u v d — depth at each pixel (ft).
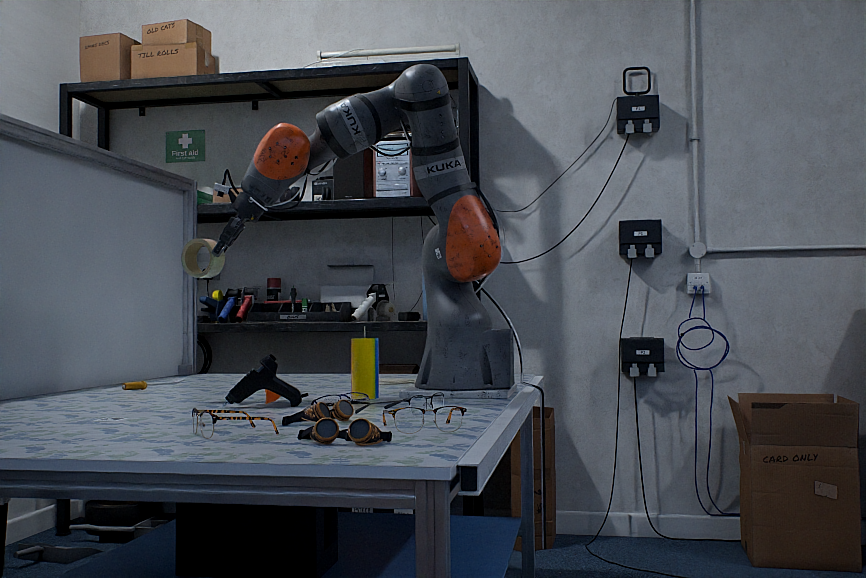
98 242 8.757
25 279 7.610
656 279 12.034
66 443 4.624
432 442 4.519
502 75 12.530
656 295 12.027
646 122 11.815
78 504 13.462
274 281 12.670
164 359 10.080
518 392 7.494
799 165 11.741
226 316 12.092
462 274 7.217
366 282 12.655
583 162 12.274
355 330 11.587
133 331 9.403
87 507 12.407
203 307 13.257
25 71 12.444
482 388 7.073
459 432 4.904
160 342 9.992
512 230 12.426
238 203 7.020
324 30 13.052
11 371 7.405
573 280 12.243
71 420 5.704
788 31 11.827
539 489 11.277
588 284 12.203
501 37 12.552
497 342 7.237
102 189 8.846
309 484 3.908
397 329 11.482
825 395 11.301
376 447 4.362
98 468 4.060
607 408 12.096
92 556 11.196
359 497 3.864
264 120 13.179
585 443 12.135
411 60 11.927
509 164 12.467
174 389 8.206
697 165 11.917
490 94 12.553
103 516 12.251
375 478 3.822
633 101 11.857
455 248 7.128
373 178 11.730
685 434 11.892
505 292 12.414
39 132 7.646
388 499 3.840
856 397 11.509
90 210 8.625
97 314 8.717
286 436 4.809
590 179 12.248
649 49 12.160
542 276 12.325
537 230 12.361
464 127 11.406
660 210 12.057
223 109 13.308
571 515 12.088
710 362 11.865
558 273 12.285
